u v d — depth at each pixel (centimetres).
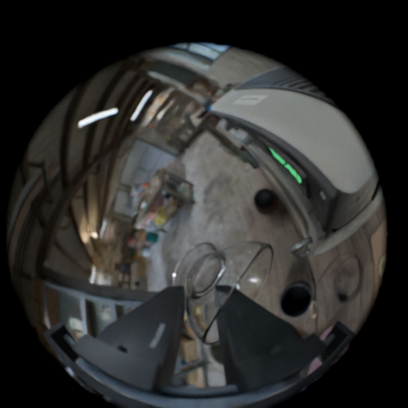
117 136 239.7
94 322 86.0
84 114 51.2
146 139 359.0
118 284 565.5
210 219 185.8
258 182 41.3
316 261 20.1
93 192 320.6
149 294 153.3
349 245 11.7
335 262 14.9
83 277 362.9
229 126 16.1
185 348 106.0
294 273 24.7
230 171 173.3
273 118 5.2
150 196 224.7
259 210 34.3
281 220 31.7
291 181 10.0
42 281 38.0
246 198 45.0
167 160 474.1
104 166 320.7
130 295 135.2
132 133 317.6
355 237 9.9
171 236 284.8
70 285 82.5
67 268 192.7
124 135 264.0
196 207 227.2
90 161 159.4
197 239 199.9
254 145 15.3
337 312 8.8
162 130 338.0
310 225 8.6
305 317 16.9
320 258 19.2
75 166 129.4
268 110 5.5
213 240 169.4
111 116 131.9
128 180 530.3
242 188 47.7
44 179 34.3
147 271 382.9
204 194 216.5
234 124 13.2
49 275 61.0
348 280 9.6
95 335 75.3
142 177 533.6
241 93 9.5
